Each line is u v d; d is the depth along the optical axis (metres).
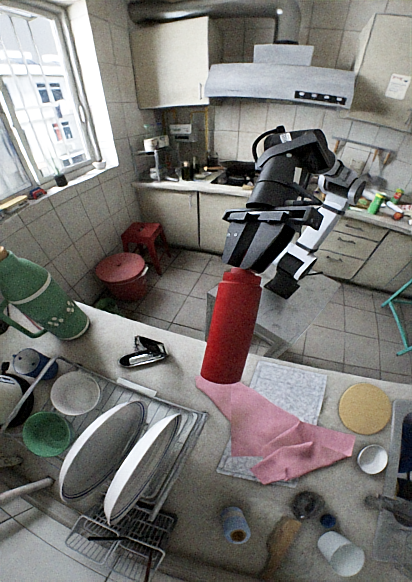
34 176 0.948
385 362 1.167
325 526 0.204
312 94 0.704
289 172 0.218
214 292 0.664
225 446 0.368
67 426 0.318
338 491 0.260
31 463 0.309
